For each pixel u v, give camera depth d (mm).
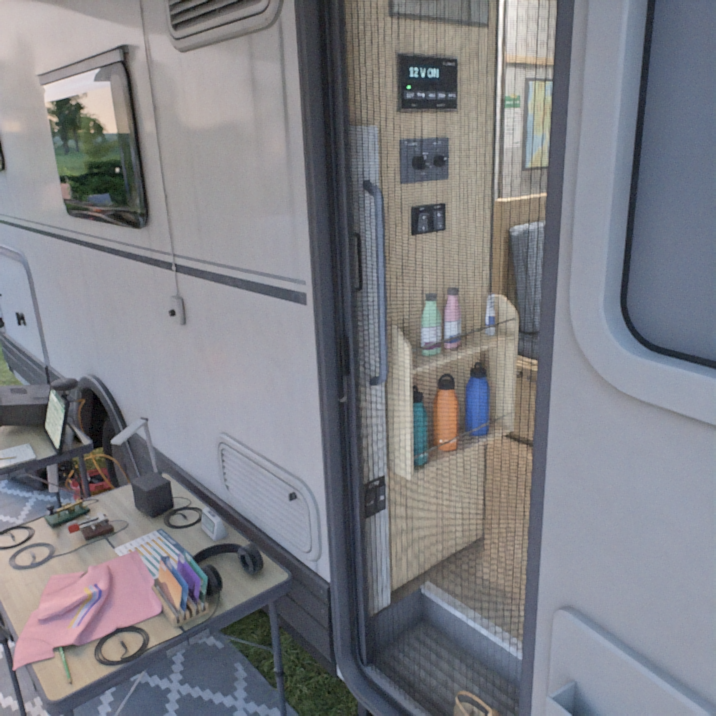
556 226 820
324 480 1551
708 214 676
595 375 816
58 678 1397
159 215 1943
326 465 1533
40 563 1791
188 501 2076
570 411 863
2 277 3827
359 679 1696
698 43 650
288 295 1498
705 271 691
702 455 713
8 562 1802
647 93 706
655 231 730
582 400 842
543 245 988
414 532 1847
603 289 764
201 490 2163
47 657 1454
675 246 714
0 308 4104
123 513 2022
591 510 867
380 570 1574
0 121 3081
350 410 1492
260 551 1806
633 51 692
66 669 1412
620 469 812
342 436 1507
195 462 2186
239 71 1439
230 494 1986
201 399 2023
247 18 1349
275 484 1754
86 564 1780
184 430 2195
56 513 1986
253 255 1578
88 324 2756
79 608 1595
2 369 5619
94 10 1958
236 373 1796
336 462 1525
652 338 761
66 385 2409
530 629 1025
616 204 737
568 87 764
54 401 2545
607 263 755
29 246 3211
